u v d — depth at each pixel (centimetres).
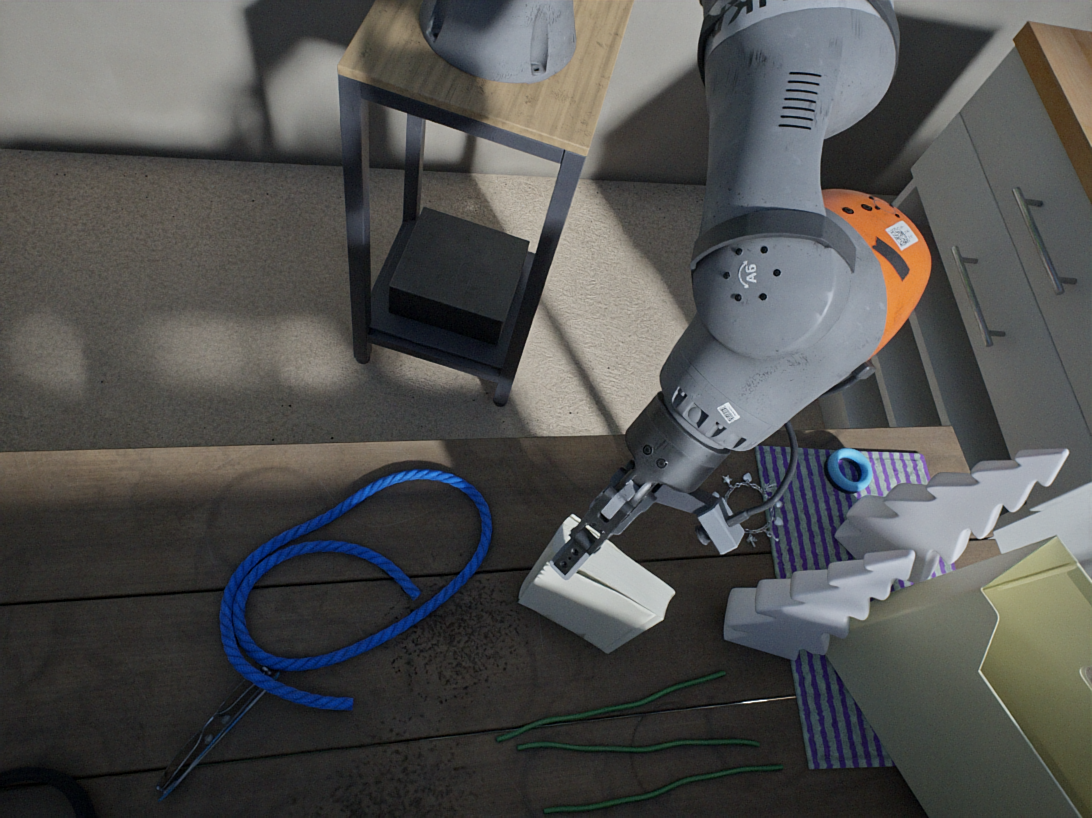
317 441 168.1
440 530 82.2
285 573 77.0
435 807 70.1
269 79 178.0
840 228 47.1
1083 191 119.0
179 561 75.5
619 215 216.7
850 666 80.1
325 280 187.6
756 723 79.3
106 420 161.1
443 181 209.6
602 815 72.5
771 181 48.0
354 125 115.2
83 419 160.2
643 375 193.1
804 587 67.9
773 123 49.1
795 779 77.5
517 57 108.6
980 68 200.5
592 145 208.9
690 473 58.7
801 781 77.5
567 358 191.0
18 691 67.9
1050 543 65.3
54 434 157.6
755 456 94.3
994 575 62.8
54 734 66.9
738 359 52.9
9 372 161.7
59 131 184.1
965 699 67.0
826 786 77.8
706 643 82.2
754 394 53.6
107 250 179.6
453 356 169.2
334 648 74.6
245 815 66.9
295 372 174.7
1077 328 118.7
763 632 77.7
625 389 190.1
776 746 78.6
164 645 71.8
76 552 74.1
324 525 80.0
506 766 72.8
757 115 49.9
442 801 70.4
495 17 104.3
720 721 78.7
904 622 70.2
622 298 203.1
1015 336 130.7
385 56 109.0
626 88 192.7
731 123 51.4
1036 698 72.8
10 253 174.4
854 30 50.5
